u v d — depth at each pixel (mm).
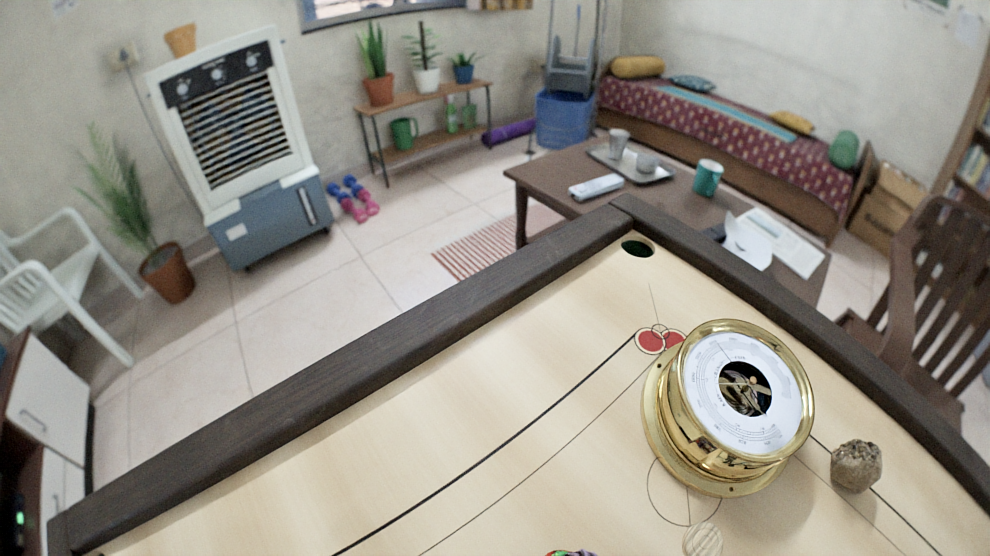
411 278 1345
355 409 269
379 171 2025
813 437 218
